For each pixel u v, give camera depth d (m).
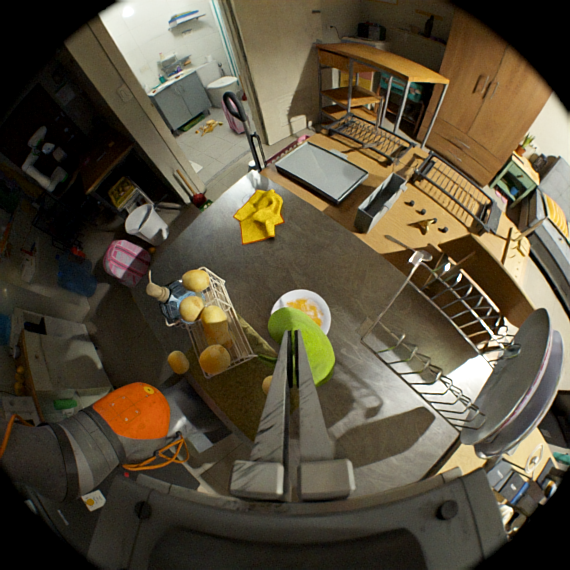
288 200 0.695
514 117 0.611
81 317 1.617
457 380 0.466
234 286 0.634
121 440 0.244
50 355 0.910
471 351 0.480
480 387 0.442
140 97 0.752
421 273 0.608
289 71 1.195
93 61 0.334
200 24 1.109
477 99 0.780
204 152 2.016
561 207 0.760
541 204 0.884
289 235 0.656
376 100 1.327
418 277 0.606
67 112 1.081
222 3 0.452
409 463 0.421
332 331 0.562
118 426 0.256
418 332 0.526
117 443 0.233
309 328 0.170
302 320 0.206
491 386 0.256
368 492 0.412
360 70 0.993
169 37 1.065
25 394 0.590
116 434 0.243
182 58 1.457
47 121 0.911
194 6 0.791
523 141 0.854
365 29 0.970
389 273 0.583
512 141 0.793
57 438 0.138
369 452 0.454
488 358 0.492
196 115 2.331
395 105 1.770
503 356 0.259
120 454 0.229
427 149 1.672
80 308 1.563
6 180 0.820
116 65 0.460
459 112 1.029
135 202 1.849
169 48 1.216
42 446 0.104
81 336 1.458
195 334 0.594
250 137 0.797
